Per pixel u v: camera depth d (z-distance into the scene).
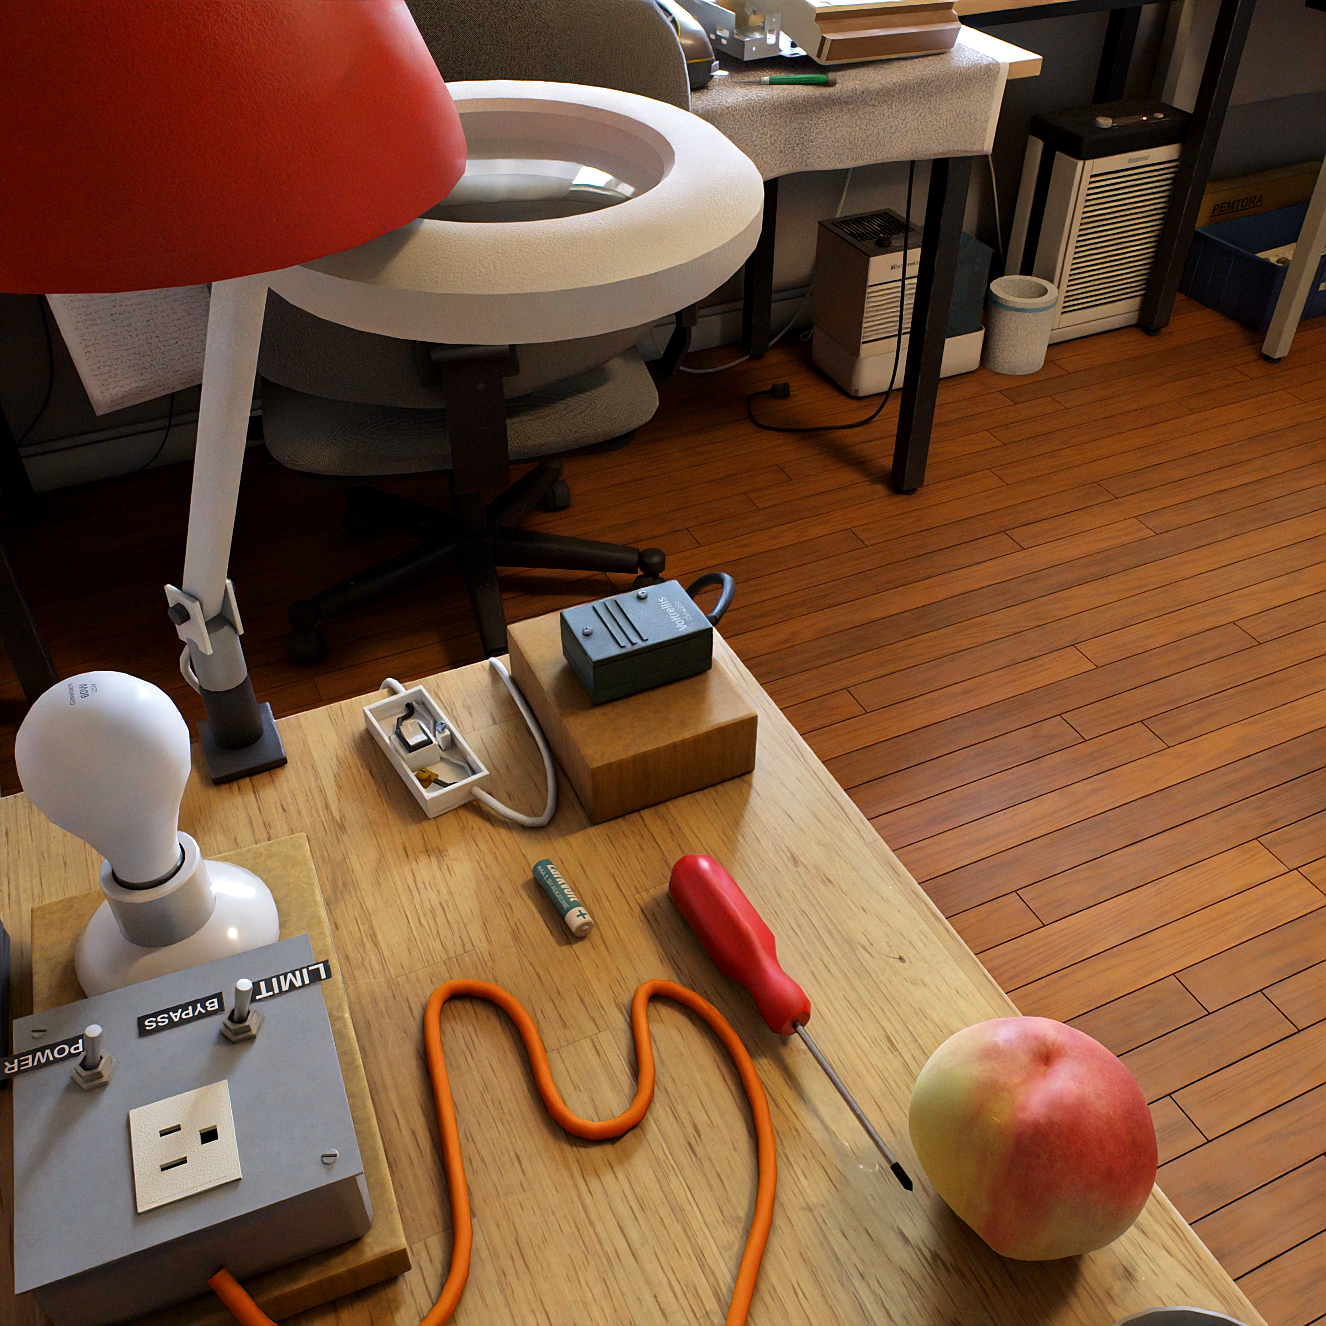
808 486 2.305
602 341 1.571
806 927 0.572
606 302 0.307
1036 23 2.615
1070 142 2.472
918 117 1.754
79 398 2.248
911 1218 0.469
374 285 0.301
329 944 0.540
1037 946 1.518
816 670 1.910
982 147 1.826
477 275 0.299
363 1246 0.441
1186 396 2.558
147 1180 0.409
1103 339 2.754
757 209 0.340
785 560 2.129
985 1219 0.426
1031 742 1.788
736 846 0.609
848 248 2.407
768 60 1.768
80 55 0.240
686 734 0.611
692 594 0.752
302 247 0.267
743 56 1.689
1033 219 2.631
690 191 0.331
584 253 0.304
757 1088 0.503
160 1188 0.407
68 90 0.241
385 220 0.280
